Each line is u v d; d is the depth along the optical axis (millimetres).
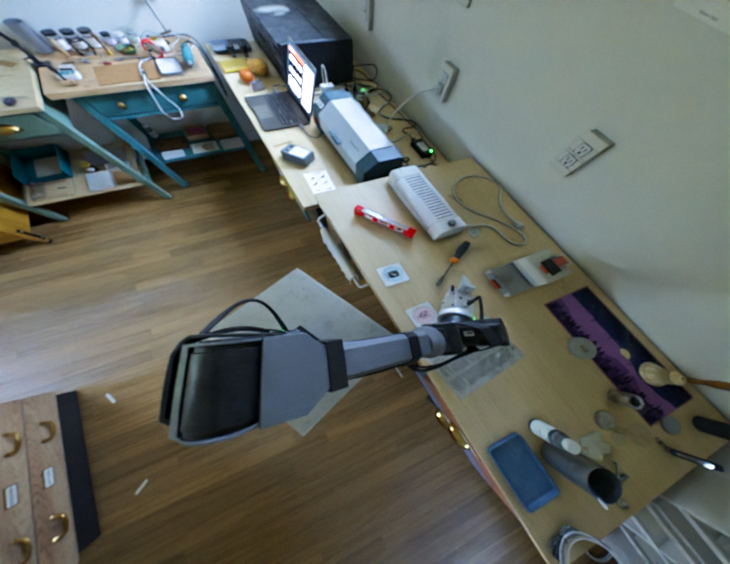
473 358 592
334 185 886
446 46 748
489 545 1101
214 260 1515
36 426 958
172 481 1086
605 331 652
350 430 1226
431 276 670
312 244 1624
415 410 1289
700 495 512
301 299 592
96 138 1527
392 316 615
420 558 1062
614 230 602
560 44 513
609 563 1115
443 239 722
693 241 488
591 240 663
